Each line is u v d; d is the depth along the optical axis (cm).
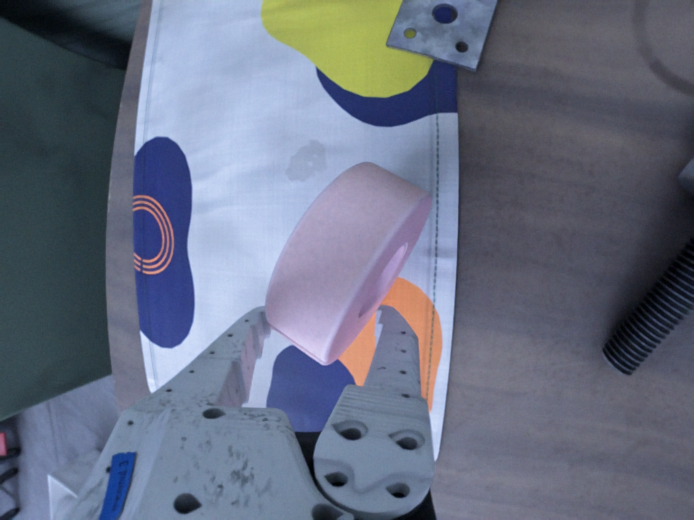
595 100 12.7
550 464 14.9
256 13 17.3
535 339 14.8
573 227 13.8
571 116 13.2
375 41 15.5
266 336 13.1
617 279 13.3
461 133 14.9
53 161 34.0
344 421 6.3
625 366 11.9
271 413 6.5
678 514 13.1
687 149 11.6
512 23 13.4
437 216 15.6
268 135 17.8
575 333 14.1
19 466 224.5
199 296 20.3
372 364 9.9
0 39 27.4
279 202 18.0
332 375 18.0
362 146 16.3
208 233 19.6
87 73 35.2
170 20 19.4
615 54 12.1
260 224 18.5
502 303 15.2
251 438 5.8
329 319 10.2
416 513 5.3
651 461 13.2
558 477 14.8
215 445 5.6
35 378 34.8
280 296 10.8
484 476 16.1
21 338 33.0
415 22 14.4
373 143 16.1
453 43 14.0
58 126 33.5
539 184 14.1
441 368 16.2
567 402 14.4
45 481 212.0
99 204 42.0
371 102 15.9
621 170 12.7
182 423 6.0
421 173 15.6
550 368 14.6
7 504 238.0
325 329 10.4
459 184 15.2
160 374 22.5
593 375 13.9
